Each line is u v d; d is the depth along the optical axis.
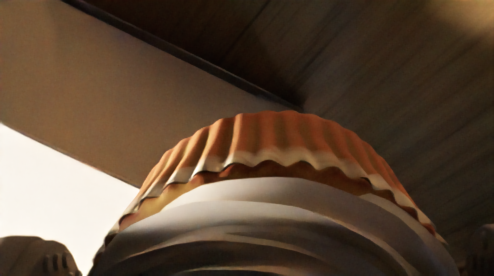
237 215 0.101
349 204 0.103
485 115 0.207
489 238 0.105
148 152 0.193
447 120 0.213
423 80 0.202
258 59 0.212
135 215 0.112
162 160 0.132
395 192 0.116
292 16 0.195
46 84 0.189
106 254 0.110
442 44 0.190
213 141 0.122
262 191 0.103
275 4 0.193
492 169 0.226
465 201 0.244
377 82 0.207
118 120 0.193
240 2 0.195
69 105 0.189
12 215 0.220
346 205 0.103
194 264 0.101
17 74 0.186
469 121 0.211
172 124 0.200
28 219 0.219
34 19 0.197
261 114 0.131
